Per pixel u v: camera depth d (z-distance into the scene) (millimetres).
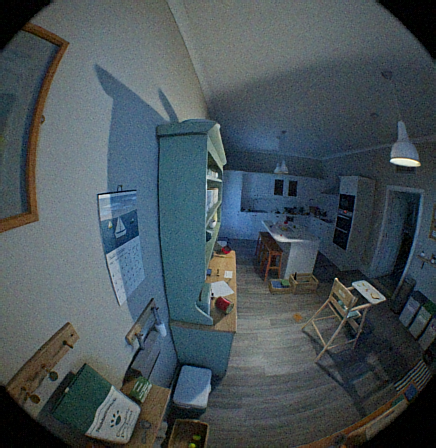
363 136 2062
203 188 737
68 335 215
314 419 407
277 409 647
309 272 2621
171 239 808
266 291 2533
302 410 558
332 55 644
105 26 165
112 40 230
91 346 290
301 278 2628
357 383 572
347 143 2746
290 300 2241
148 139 640
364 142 2320
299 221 4862
